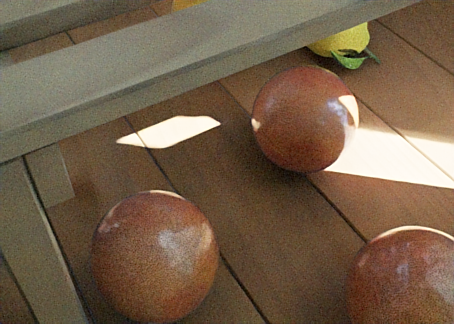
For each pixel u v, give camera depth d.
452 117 0.513
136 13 0.643
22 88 0.239
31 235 0.264
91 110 0.233
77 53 0.254
